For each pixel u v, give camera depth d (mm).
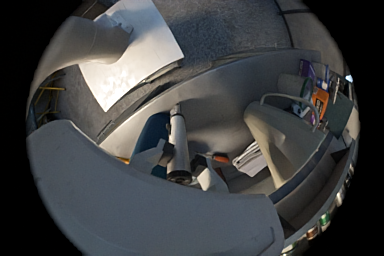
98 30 52
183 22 568
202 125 240
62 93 491
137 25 141
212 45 759
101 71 195
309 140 61
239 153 342
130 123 207
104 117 1024
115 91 254
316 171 187
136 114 197
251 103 213
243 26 584
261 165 317
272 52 137
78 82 590
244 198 52
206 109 215
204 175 82
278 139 112
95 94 233
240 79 180
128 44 175
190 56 818
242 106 222
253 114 191
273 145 120
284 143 99
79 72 519
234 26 599
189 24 590
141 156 54
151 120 175
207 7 445
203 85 182
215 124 243
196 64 877
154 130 149
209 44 751
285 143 97
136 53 201
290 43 570
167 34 185
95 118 991
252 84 189
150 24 151
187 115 218
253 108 198
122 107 1013
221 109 220
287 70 160
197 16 529
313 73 109
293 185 264
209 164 87
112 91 251
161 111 203
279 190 306
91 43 59
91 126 1043
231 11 459
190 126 237
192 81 175
